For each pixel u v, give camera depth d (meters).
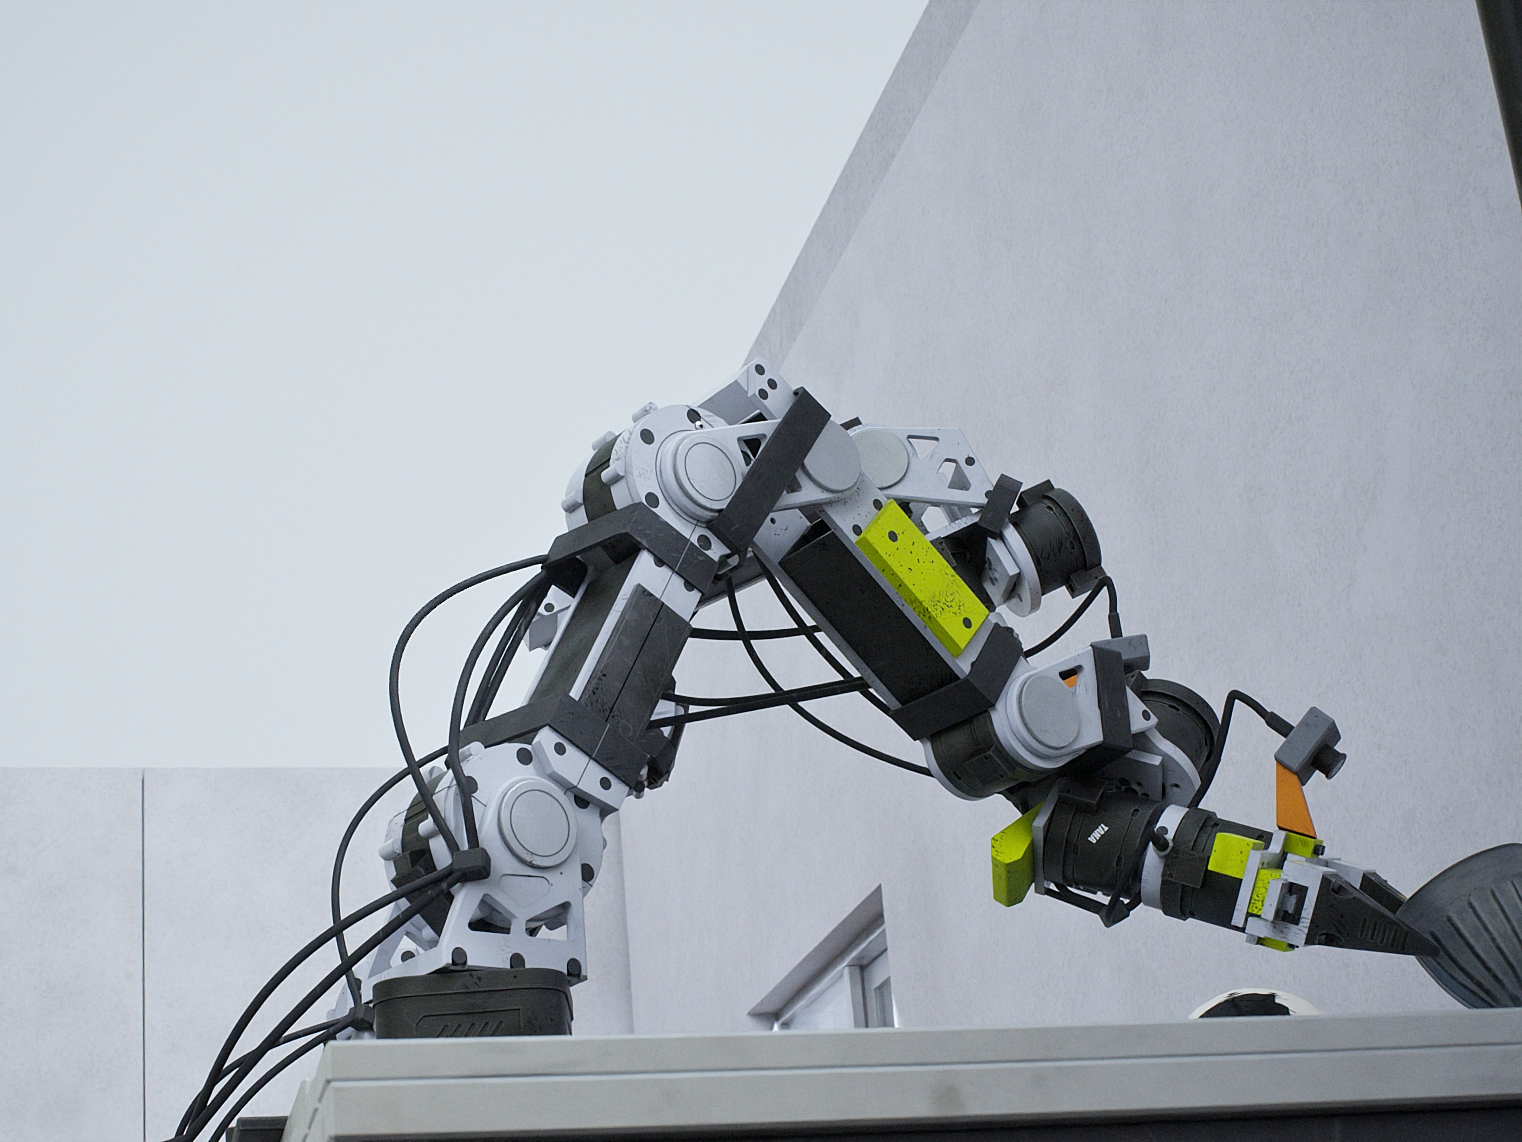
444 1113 0.704
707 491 1.325
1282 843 1.397
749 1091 0.722
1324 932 1.329
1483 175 2.091
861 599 1.410
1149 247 2.758
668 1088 0.718
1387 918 1.332
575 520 1.354
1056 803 1.447
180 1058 5.132
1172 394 2.697
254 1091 1.506
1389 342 2.244
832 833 3.903
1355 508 2.303
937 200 3.450
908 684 1.430
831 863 3.906
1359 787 2.290
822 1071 0.728
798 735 4.094
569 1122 0.709
